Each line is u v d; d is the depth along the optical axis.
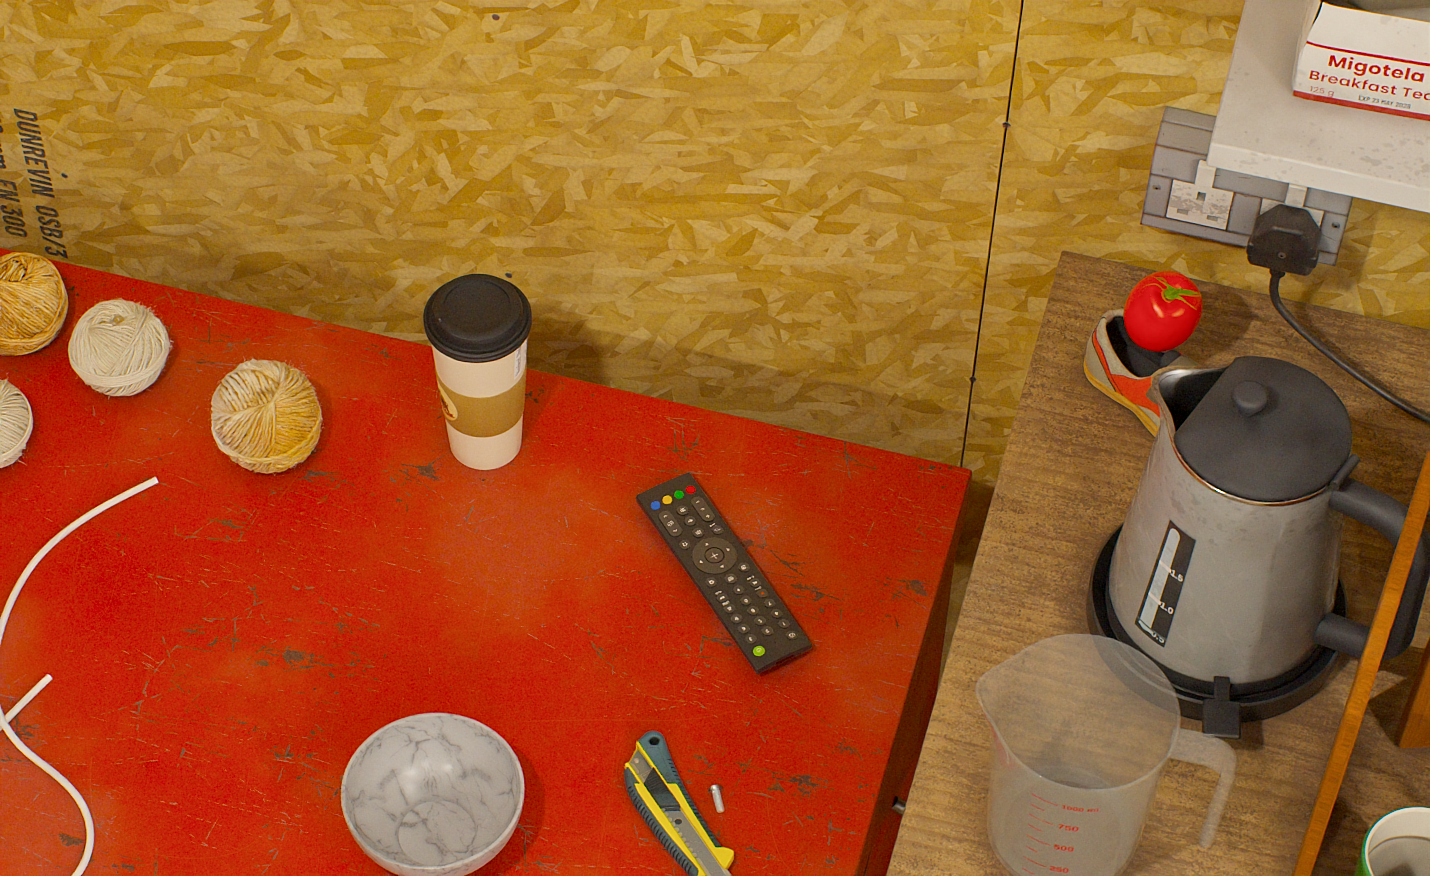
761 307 2.601
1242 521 2.037
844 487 2.528
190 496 2.509
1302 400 2.060
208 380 2.581
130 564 2.467
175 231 2.735
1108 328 2.351
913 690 2.456
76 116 2.650
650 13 2.372
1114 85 2.300
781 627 2.420
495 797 2.318
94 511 2.491
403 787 2.329
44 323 2.554
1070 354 2.370
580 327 2.686
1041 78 2.314
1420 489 1.919
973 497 2.721
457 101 2.506
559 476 2.529
